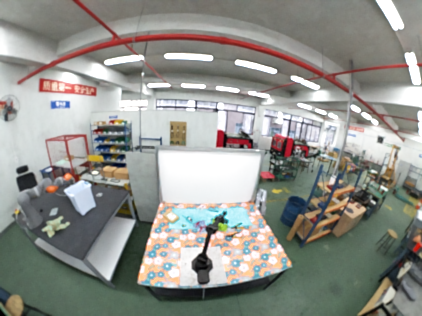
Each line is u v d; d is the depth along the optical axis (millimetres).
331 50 1300
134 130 3983
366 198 1928
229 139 6506
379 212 2003
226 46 2155
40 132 1489
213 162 1687
